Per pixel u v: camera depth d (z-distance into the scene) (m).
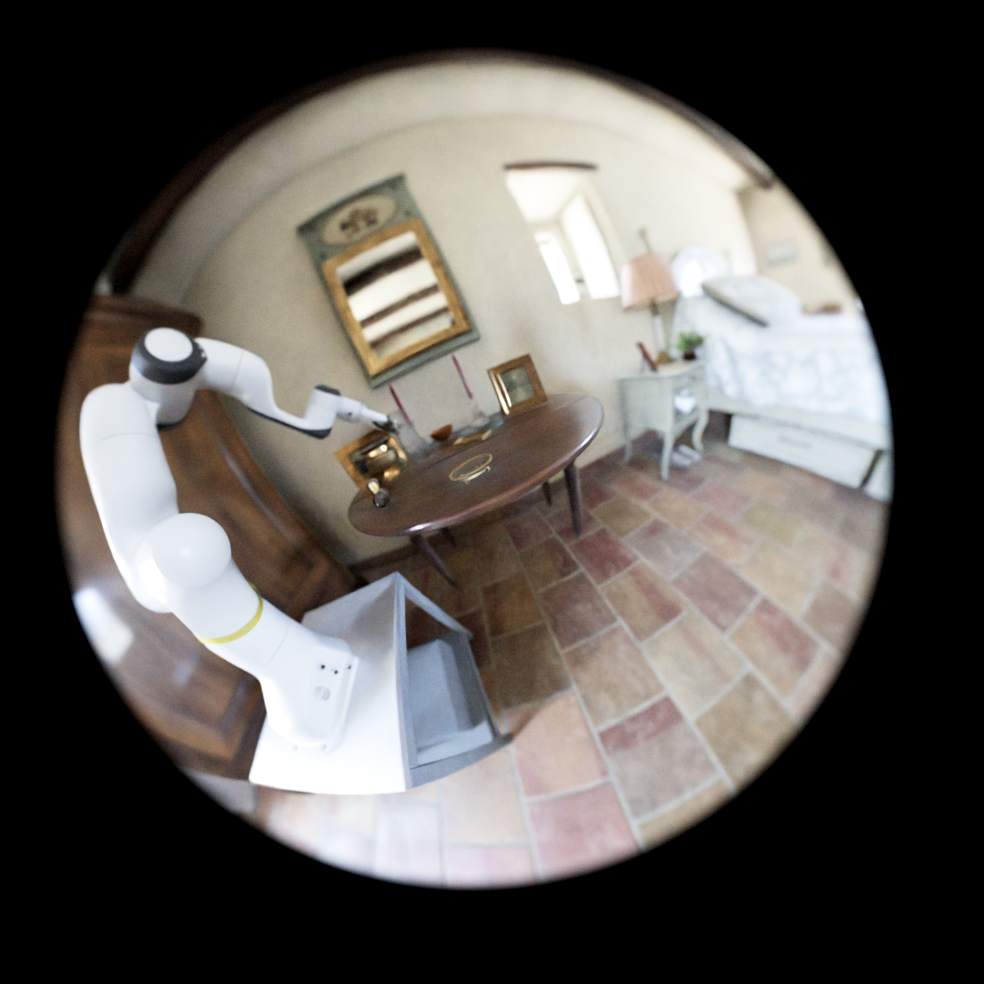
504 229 0.573
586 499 1.030
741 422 0.556
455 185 0.434
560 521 0.985
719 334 0.483
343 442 0.902
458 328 0.738
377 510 0.399
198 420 0.392
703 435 0.886
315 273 0.537
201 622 0.074
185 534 0.080
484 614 0.696
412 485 0.449
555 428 0.386
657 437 1.160
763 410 0.400
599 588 0.582
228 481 0.496
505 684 0.422
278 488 0.933
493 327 0.786
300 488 0.959
